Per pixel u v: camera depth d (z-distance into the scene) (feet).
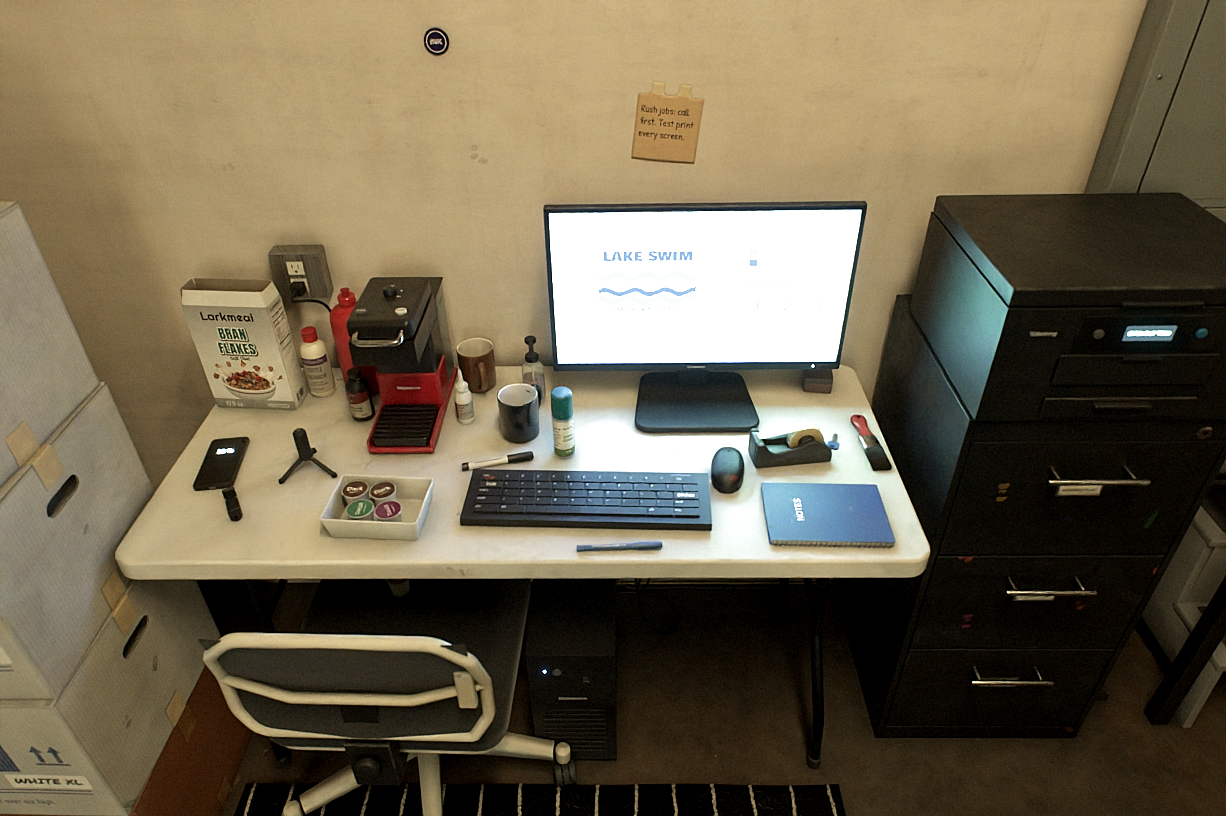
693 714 6.469
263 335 5.378
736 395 5.691
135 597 4.852
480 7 4.797
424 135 5.234
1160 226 4.587
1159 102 4.741
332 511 4.731
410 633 5.405
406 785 6.014
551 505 4.782
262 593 5.590
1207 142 4.869
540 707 5.771
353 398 5.477
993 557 5.136
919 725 6.175
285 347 5.512
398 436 5.268
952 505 4.898
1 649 3.962
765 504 4.807
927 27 4.828
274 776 6.109
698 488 4.899
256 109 5.153
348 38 4.904
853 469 5.109
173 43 4.933
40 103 5.149
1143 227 4.580
